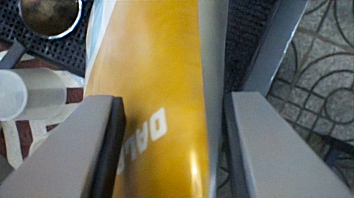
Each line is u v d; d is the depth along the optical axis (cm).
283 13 45.9
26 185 5.4
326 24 126.6
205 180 5.6
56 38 46.5
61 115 48.4
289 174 5.4
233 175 5.9
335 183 5.2
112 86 9.8
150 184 6.7
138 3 9.8
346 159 128.4
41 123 48.7
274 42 46.2
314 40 127.2
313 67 127.7
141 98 7.9
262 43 45.1
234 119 6.8
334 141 116.8
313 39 127.2
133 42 9.2
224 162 131.6
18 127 48.8
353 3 125.6
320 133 128.6
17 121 48.7
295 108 128.8
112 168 6.5
